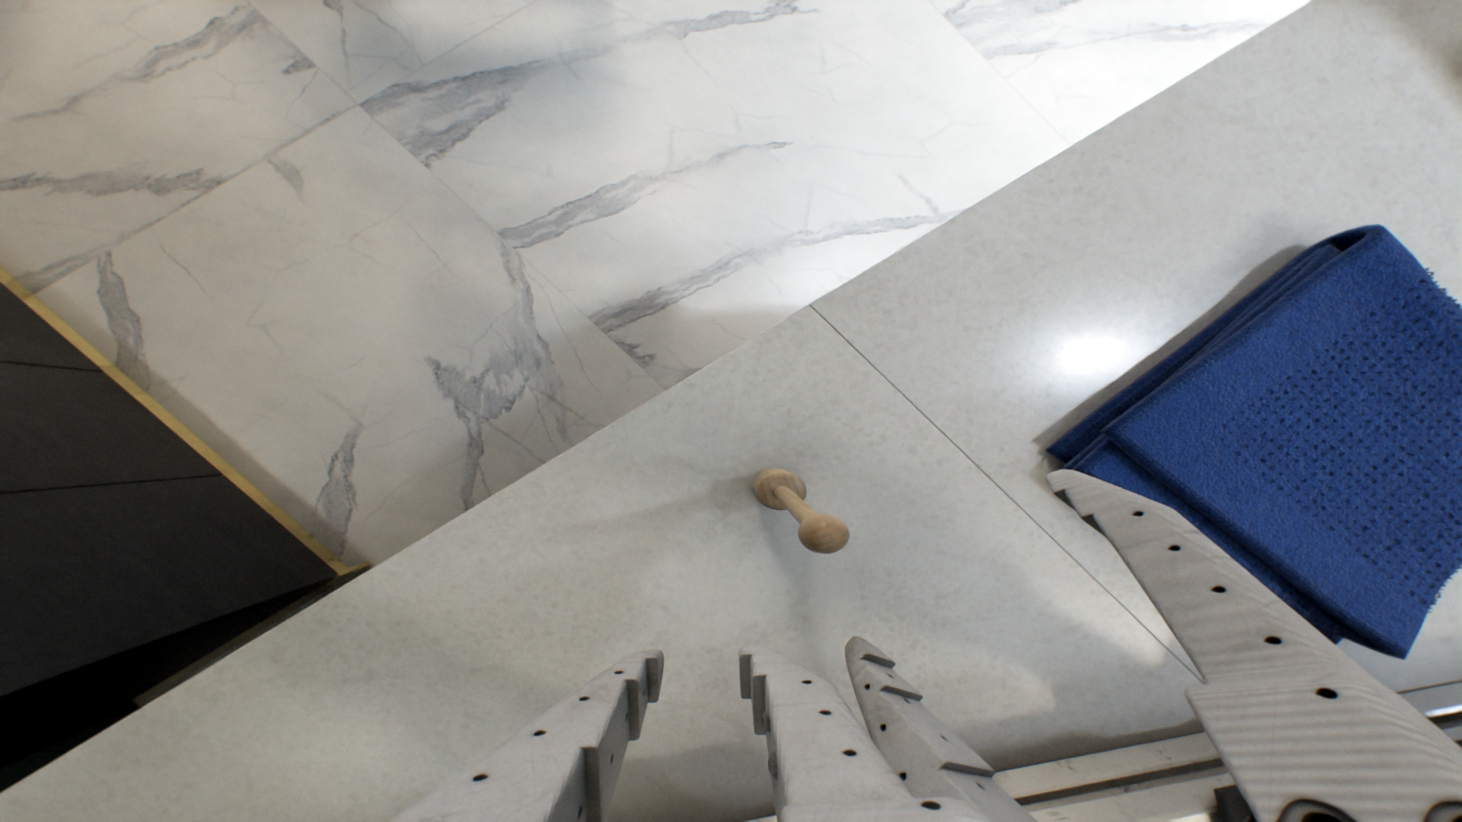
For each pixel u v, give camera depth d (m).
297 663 0.215
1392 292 0.205
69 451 0.788
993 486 0.226
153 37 1.042
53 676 0.570
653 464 0.219
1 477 0.690
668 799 0.224
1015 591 0.228
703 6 1.086
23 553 0.640
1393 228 0.229
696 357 1.111
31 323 0.924
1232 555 0.214
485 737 0.220
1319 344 0.207
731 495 0.221
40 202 1.044
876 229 1.118
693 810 0.225
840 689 0.226
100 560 0.699
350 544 1.093
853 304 0.220
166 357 1.064
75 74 1.038
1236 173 0.225
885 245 1.120
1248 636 0.067
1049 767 0.226
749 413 0.220
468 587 0.217
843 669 0.226
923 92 1.112
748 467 0.221
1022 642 0.229
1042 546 0.227
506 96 1.075
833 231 1.114
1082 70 1.125
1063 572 0.228
